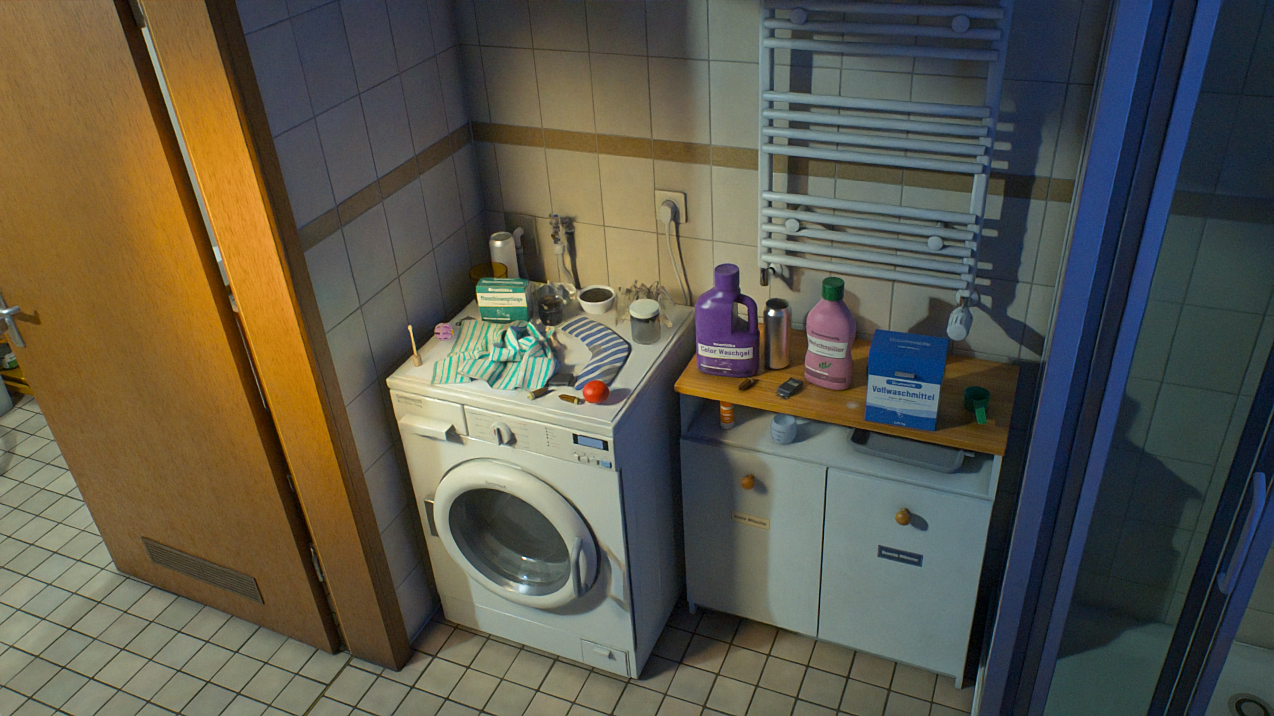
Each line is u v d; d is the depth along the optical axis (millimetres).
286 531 2437
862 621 2458
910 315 2335
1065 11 1870
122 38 1783
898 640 2443
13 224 2256
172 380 2306
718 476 2397
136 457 2575
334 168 2099
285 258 1966
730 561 2536
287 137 1956
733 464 2357
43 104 1981
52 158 2062
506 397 2203
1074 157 2001
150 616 2837
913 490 2184
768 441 2340
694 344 2515
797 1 1971
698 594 2652
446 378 2279
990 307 2244
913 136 2110
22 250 2296
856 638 2498
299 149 1992
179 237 2013
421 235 2435
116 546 2911
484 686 2561
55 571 3019
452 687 2564
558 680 2565
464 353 2317
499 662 2625
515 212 2648
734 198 2361
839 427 2371
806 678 2526
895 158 2058
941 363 1996
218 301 2085
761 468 2329
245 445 2314
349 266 2199
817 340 2193
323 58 2014
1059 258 2122
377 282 2302
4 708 2587
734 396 2244
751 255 2424
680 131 2325
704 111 2274
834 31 1973
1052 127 1988
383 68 2195
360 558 2406
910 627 2404
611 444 2111
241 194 1903
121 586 2948
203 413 2321
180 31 1748
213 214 1966
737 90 2215
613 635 2469
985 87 1999
